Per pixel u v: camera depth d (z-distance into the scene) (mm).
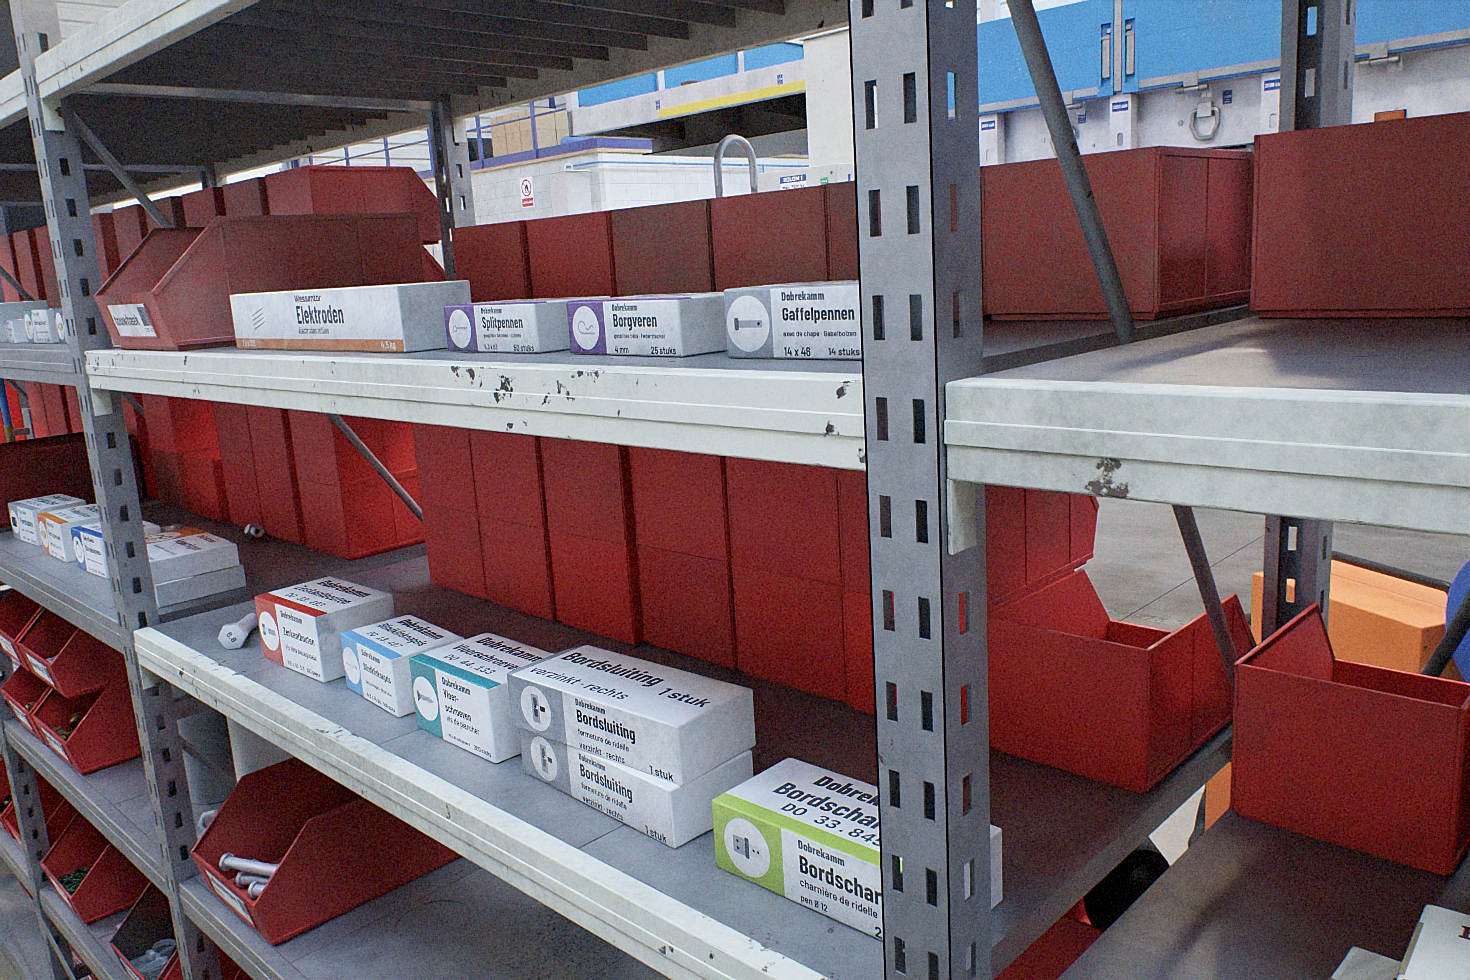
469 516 1538
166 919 2071
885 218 533
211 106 1709
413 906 1497
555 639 1373
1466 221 683
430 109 1773
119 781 1940
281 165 17681
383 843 1518
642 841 878
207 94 1530
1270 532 1000
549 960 1361
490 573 1520
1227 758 995
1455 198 685
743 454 635
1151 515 6592
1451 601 1736
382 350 1015
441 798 973
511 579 1486
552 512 1392
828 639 1115
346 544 1812
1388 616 1823
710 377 642
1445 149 684
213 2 995
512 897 1504
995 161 5328
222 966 1921
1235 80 4599
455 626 1448
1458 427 387
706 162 14320
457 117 1777
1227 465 444
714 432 648
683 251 1161
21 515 2111
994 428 516
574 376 730
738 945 737
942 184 516
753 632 1188
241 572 1699
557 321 892
